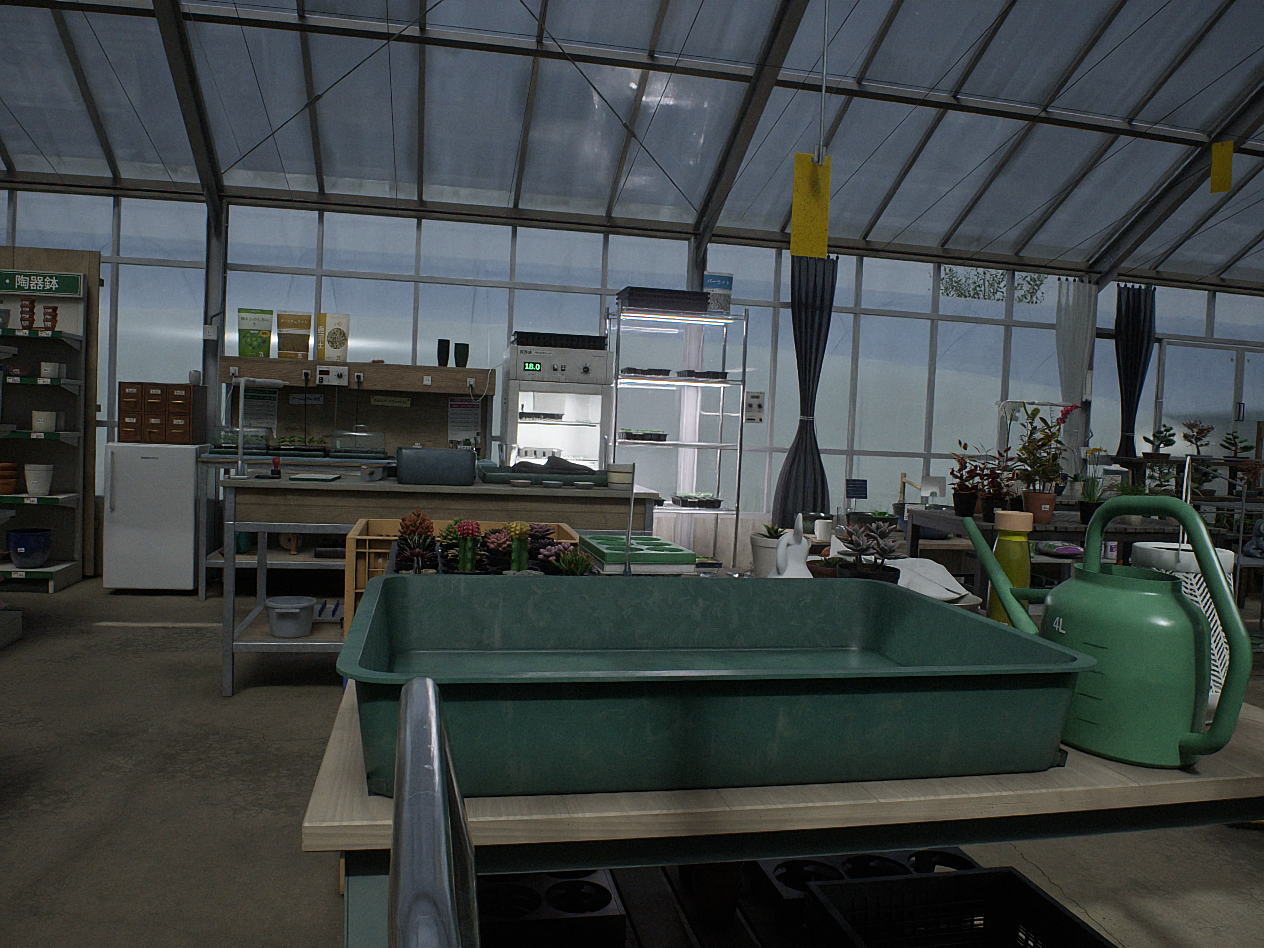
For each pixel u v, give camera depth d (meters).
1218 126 5.686
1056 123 5.527
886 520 5.698
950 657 1.121
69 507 5.428
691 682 0.801
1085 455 6.839
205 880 2.078
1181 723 0.901
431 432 5.893
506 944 1.404
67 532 5.433
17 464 5.172
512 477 3.824
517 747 0.780
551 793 0.795
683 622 1.277
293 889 2.065
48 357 5.358
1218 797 0.890
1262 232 6.706
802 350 6.233
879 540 1.549
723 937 1.589
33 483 5.125
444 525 2.380
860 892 1.486
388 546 2.037
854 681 0.833
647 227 5.973
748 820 0.790
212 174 5.443
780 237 6.356
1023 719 0.876
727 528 6.447
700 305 5.801
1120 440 6.847
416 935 0.311
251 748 2.920
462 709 0.765
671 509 5.905
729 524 6.448
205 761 2.788
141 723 3.086
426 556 1.591
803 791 0.828
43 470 5.141
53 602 4.846
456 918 0.326
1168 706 0.900
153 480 5.105
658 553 1.811
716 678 0.790
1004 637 1.025
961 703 0.859
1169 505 0.927
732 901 1.614
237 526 3.413
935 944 1.493
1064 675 0.877
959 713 0.861
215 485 5.661
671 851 0.812
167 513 5.130
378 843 0.727
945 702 0.856
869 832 0.850
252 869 2.144
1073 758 0.937
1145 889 2.214
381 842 0.728
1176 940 1.979
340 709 0.998
